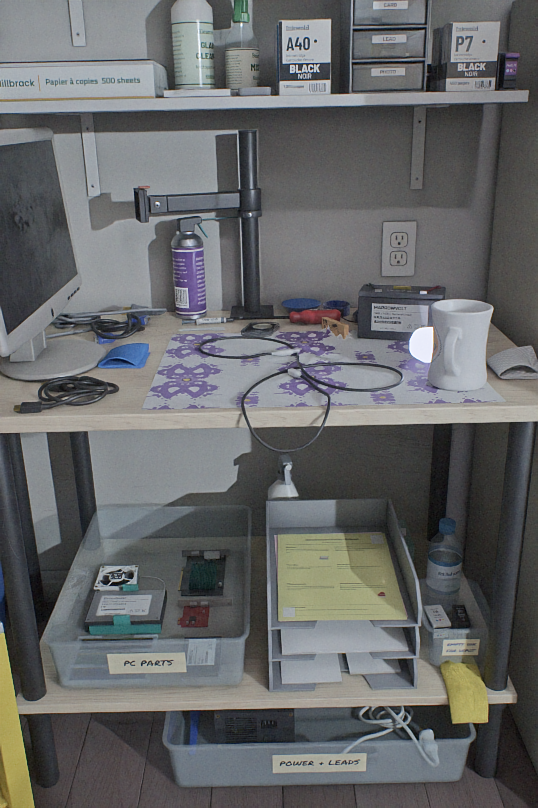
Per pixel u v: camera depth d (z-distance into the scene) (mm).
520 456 1140
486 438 1645
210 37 1386
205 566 1637
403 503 1820
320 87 1257
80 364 1249
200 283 1542
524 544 1415
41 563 1873
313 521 1557
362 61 1263
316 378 1193
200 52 1380
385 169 1546
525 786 1352
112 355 1282
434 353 1133
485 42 1235
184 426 1074
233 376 1211
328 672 1340
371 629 1344
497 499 1575
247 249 1526
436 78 1328
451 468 1788
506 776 1373
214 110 1503
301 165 1542
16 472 1674
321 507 1546
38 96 1261
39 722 1315
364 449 1769
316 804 1326
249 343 1384
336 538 1514
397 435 1756
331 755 1327
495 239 1550
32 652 1266
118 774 1396
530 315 1356
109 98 1263
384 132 1520
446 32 1248
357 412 1068
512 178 1437
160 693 1308
